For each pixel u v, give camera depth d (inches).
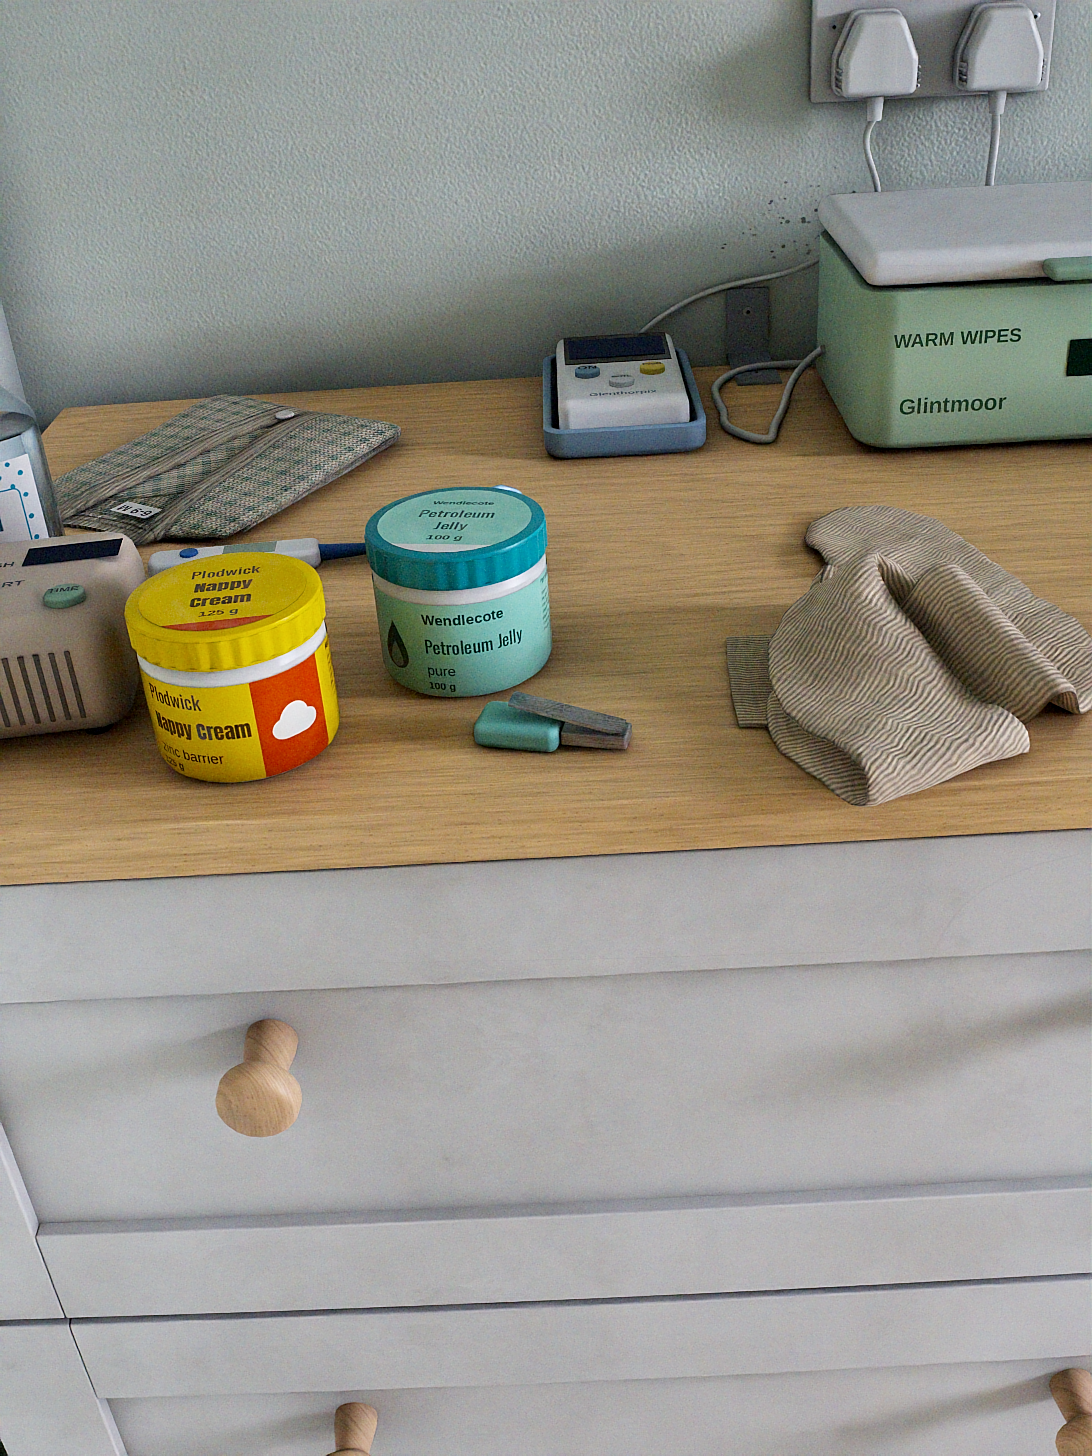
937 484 29.75
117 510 30.81
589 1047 23.95
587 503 29.98
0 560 23.86
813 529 27.90
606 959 22.56
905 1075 24.34
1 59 34.05
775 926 22.24
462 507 23.57
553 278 36.89
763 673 23.25
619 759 21.57
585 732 21.69
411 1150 25.20
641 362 33.80
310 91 34.51
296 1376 28.09
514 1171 25.49
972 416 30.55
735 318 37.29
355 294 37.07
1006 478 29.81
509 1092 24.48
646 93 34.58
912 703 21.32
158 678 20.89
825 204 33.35
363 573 27.72
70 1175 25.52
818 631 22.49
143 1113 24.71
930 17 33.39
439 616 22.48
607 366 33.69
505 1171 25.49
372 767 21.80
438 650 22.81
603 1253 26.20
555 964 22.61
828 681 21.93
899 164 35.45
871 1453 30.10
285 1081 22.36
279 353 37.85
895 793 20.01
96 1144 25.11
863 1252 26.24
